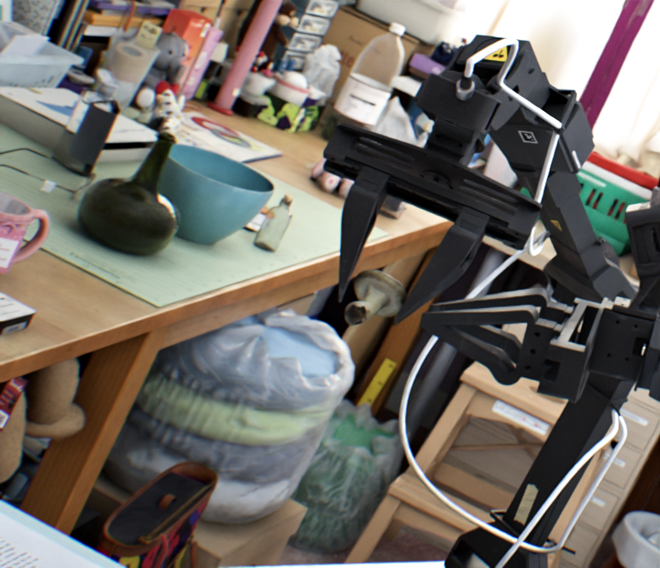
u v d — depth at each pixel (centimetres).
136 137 272.4
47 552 112.4
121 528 229.5
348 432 346.6
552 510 139.7
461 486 350.1
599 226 397.6
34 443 237.7
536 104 116.0
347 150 108.1
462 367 415.6
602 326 103.7
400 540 355.5
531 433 355.7
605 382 139.1
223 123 339.1
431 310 107.2
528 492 141.0
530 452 348.0
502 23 410.6
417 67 390.3
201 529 261.1
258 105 356.7
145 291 213.3
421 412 372.6
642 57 409.8
